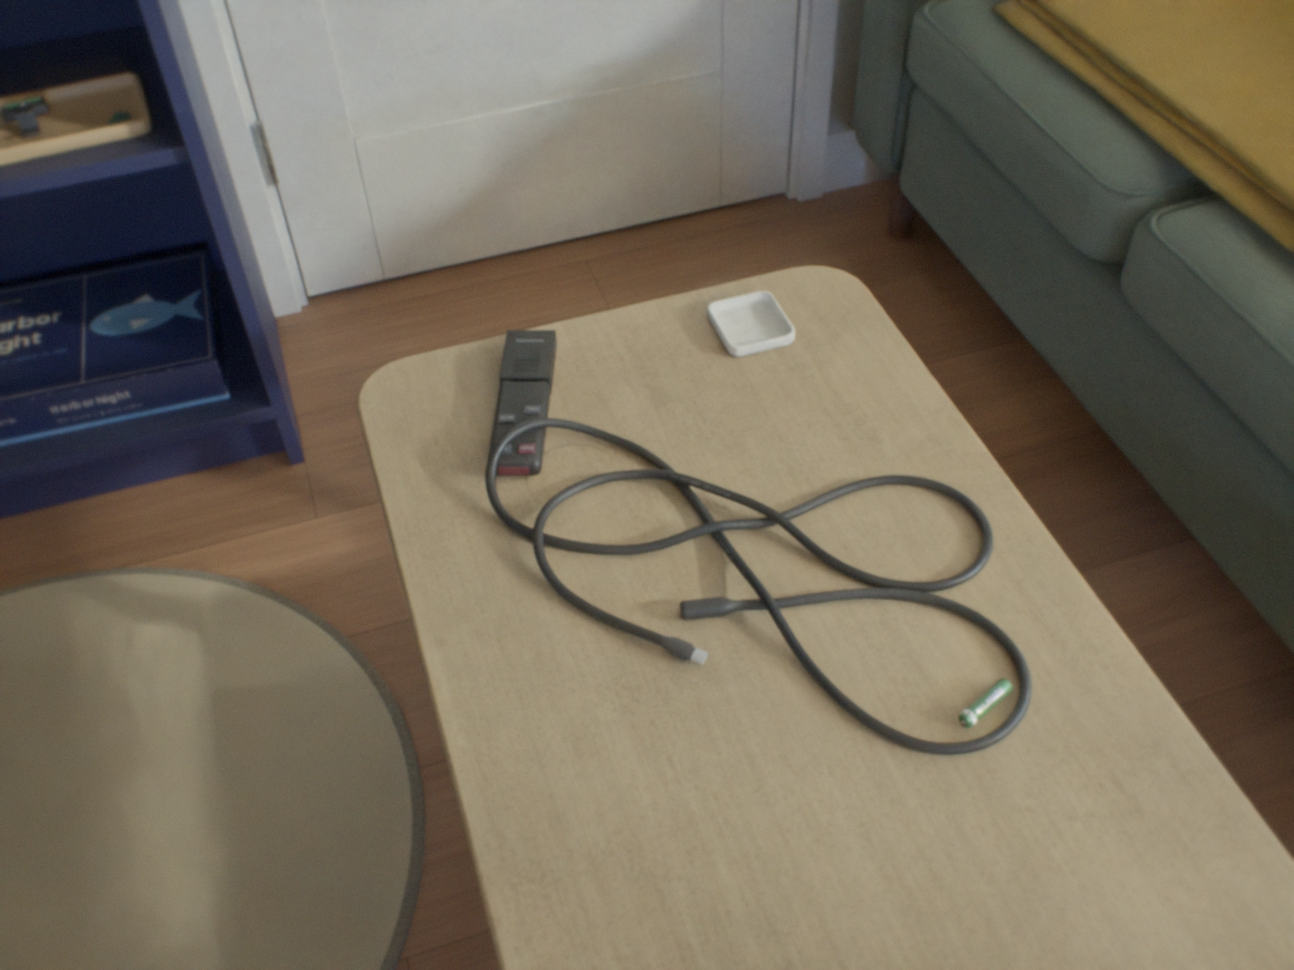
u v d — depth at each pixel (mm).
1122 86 1314
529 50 1667
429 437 1016
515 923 734
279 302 1784
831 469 979
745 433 1009
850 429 1009
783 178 1938
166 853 1225
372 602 1438
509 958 720
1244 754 1272
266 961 1148
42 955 1158
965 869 749
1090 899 734
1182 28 1348
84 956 1156
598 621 884
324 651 1386
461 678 854
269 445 1598
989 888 741
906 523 938
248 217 1679
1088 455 1567
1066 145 1297
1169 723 814
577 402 1040
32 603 1444
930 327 1744
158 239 1654
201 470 1591
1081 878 743
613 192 1856
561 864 759
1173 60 1306
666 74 1757
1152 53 1318
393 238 1791
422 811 1248
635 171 1843
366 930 1166
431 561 926
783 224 1921
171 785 1276
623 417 1026
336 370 1717
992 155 1414
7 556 1502
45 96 1329
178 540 1512
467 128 1710
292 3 1522
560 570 917
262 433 1582
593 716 830
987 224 1521
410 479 984
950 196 1591
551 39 1667
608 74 1728
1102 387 1373
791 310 1114
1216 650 1360
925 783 789
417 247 1814
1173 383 1252
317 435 1630
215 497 1559
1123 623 1388
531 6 1627
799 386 1045
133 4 1445
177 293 1583
